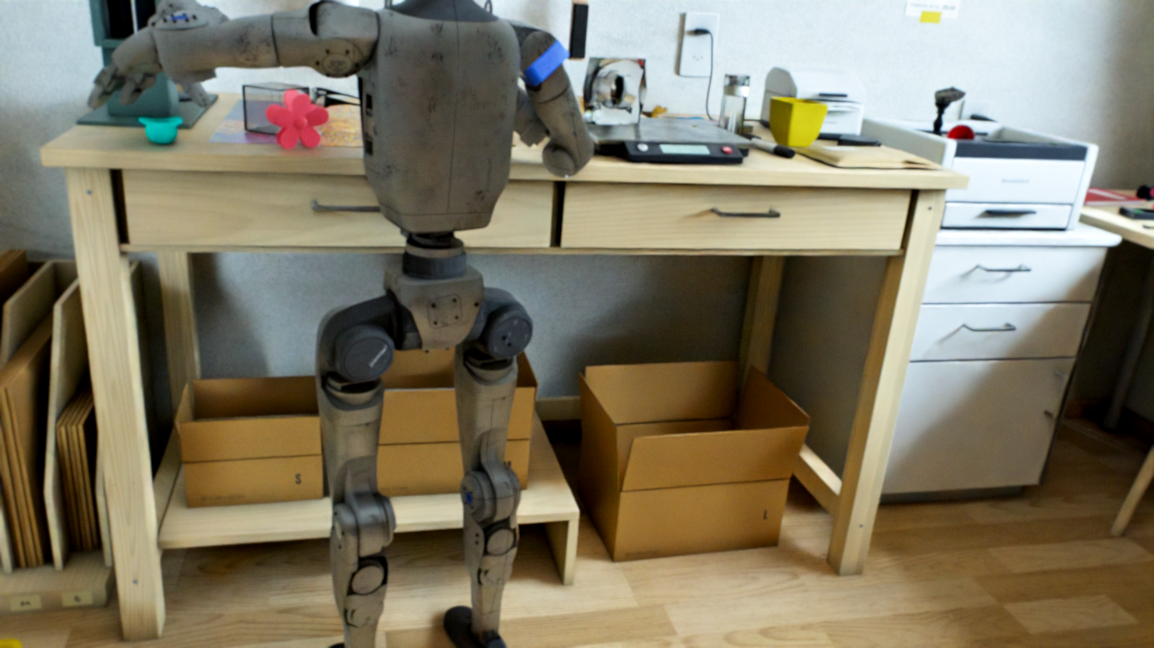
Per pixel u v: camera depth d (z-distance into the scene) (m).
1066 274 2.125
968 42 2.357
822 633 1.827
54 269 2.018
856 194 1.673
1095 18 2.416
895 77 2.345
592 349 2.429
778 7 2.208
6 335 1.742
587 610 1.838
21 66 1.887
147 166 1.349
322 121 1.453
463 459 1.566
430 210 1.254
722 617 1.849
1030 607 1.961
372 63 1.177
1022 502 2.380
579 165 1.424
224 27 1.125
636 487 1.930
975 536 2.208
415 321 1.313
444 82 1.191
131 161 1.341
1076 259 2.115
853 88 1.941
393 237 1.502
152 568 1.621
